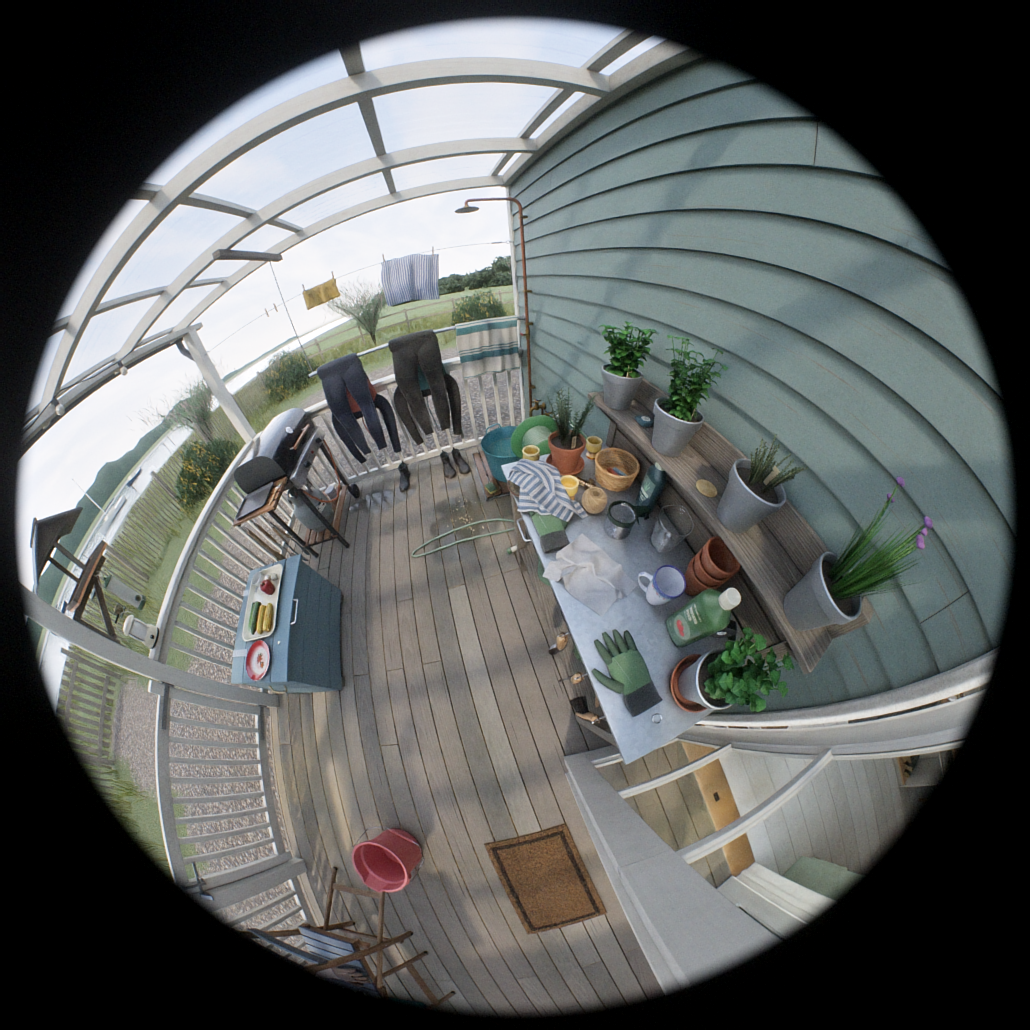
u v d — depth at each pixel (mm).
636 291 599
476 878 491
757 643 298
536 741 1019
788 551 388
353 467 2126
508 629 1426
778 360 309
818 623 238
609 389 720
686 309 472
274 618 922
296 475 1253
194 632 657
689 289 423
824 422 262
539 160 511
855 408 186
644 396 757
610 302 731
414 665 1299
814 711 269
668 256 419
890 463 141
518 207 821
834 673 253
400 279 1147
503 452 2282
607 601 644
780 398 343
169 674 393
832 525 287
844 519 258
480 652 1347
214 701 593
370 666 1283
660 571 596
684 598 622
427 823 707
